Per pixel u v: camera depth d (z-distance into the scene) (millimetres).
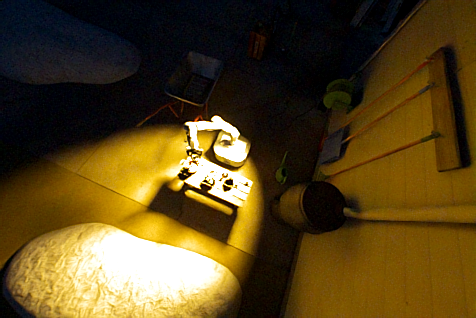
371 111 1751
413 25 1669
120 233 1876
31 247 1685
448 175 857
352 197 1481
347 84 2129
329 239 1544
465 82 967
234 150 2161
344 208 1293
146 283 1588
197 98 2257
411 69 1433
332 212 1325
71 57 2457
